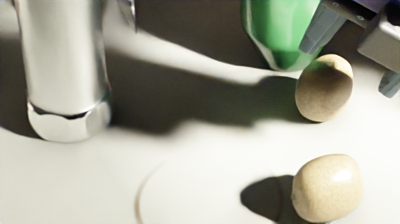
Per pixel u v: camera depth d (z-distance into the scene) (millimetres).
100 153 723
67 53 682
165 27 841
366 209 699
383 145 750
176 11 860
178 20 850
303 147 742
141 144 733
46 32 669
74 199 688
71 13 664
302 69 810
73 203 685
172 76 793
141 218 679
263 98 781
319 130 757
